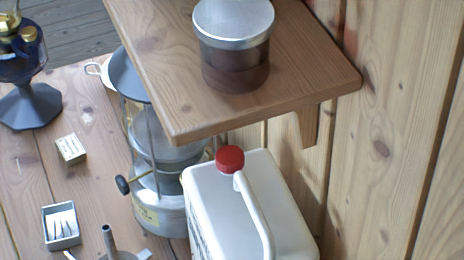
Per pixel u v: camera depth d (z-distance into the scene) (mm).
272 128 1032
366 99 713
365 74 698
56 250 1177
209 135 674
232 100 683
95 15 2829
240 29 637
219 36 632
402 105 646
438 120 599
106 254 1157
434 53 570
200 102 682
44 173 1289
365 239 823
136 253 1168
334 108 813
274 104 680
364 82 706
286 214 920
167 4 786
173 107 679
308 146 876
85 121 1373
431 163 639
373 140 726
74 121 1374
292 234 899
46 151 1325
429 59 580
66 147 1308
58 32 2767
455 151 587
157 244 1179
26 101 1369
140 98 975
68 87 1438
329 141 851
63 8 2869
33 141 1343
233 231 905
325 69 707
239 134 1206
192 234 1028
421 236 697
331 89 694
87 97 1417
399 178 695
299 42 736
